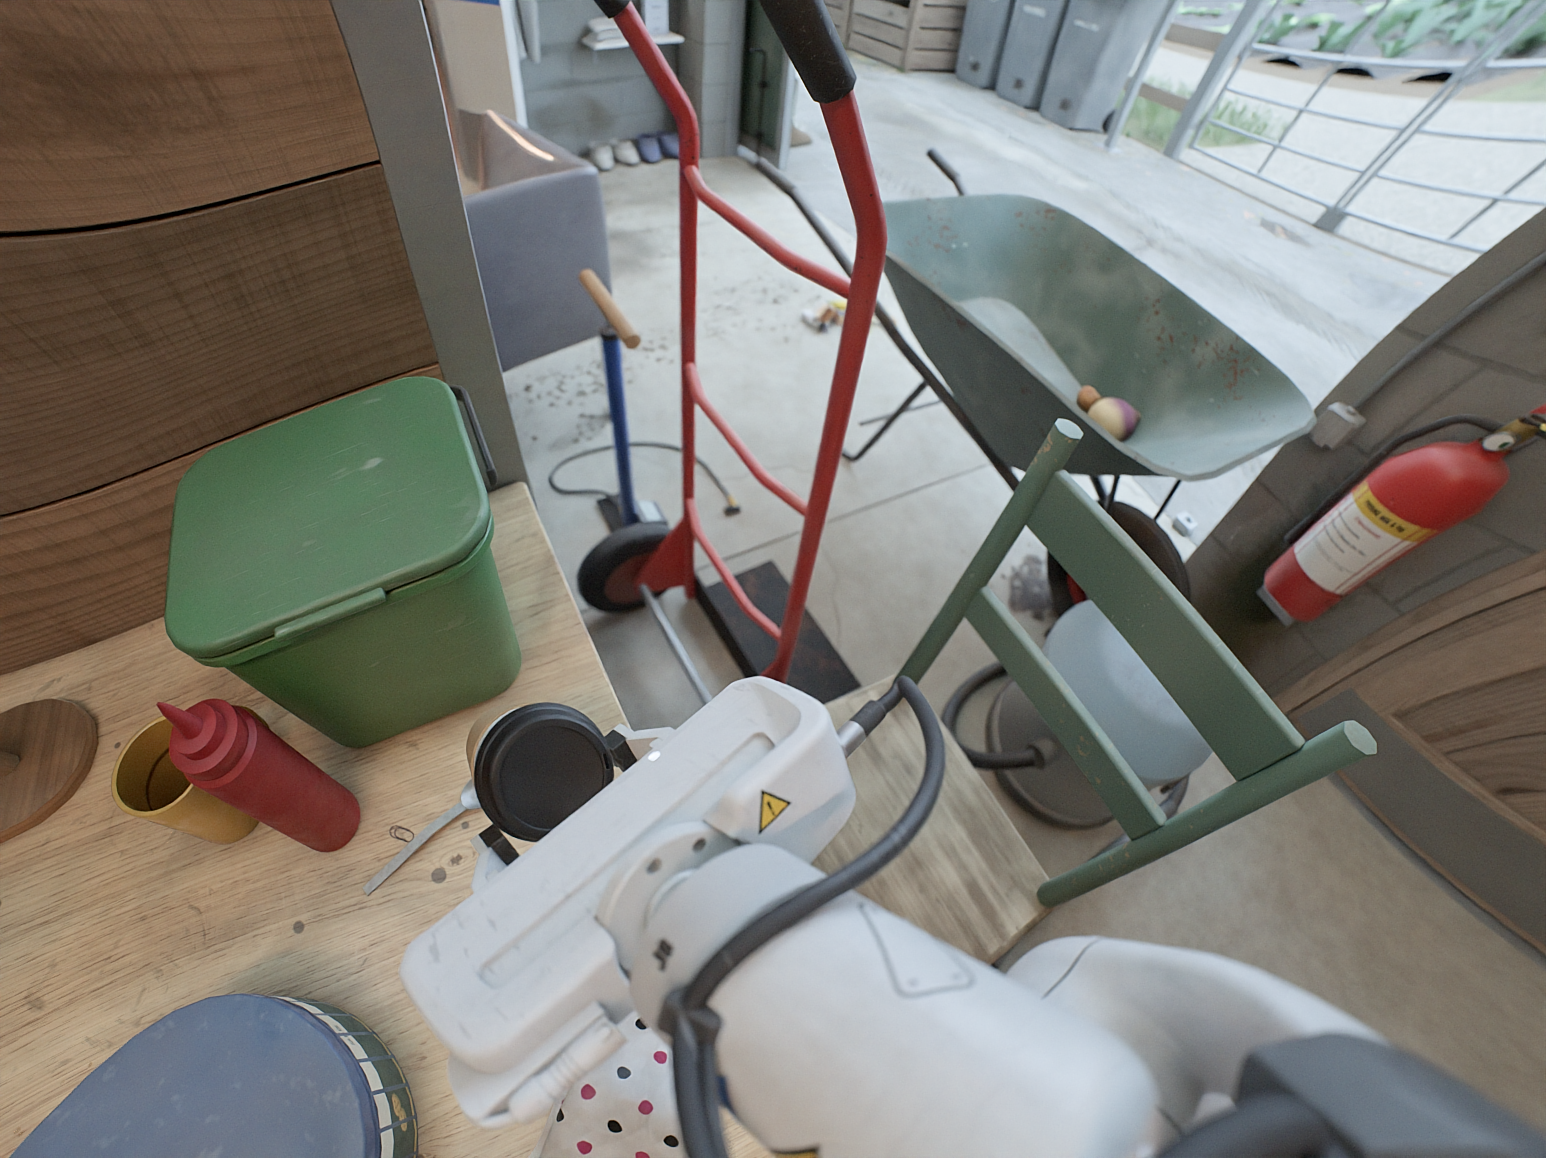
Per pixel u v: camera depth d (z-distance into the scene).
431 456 0.399
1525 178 2.787
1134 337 1.306
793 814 0.241
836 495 1.695
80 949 0.383
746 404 1.889
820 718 0.252
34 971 0.375
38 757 0.447
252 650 0.331
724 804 0.229
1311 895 1.111
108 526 0.462
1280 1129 0.093
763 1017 0.145
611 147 2.999
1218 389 1.174
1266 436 0.975
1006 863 0.734
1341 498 1.093
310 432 0.413
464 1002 0.193
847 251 2.496
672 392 1.910
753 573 1.534
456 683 0.478
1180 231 3.080
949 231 1.387
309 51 0.310
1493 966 1.050
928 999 0.134
